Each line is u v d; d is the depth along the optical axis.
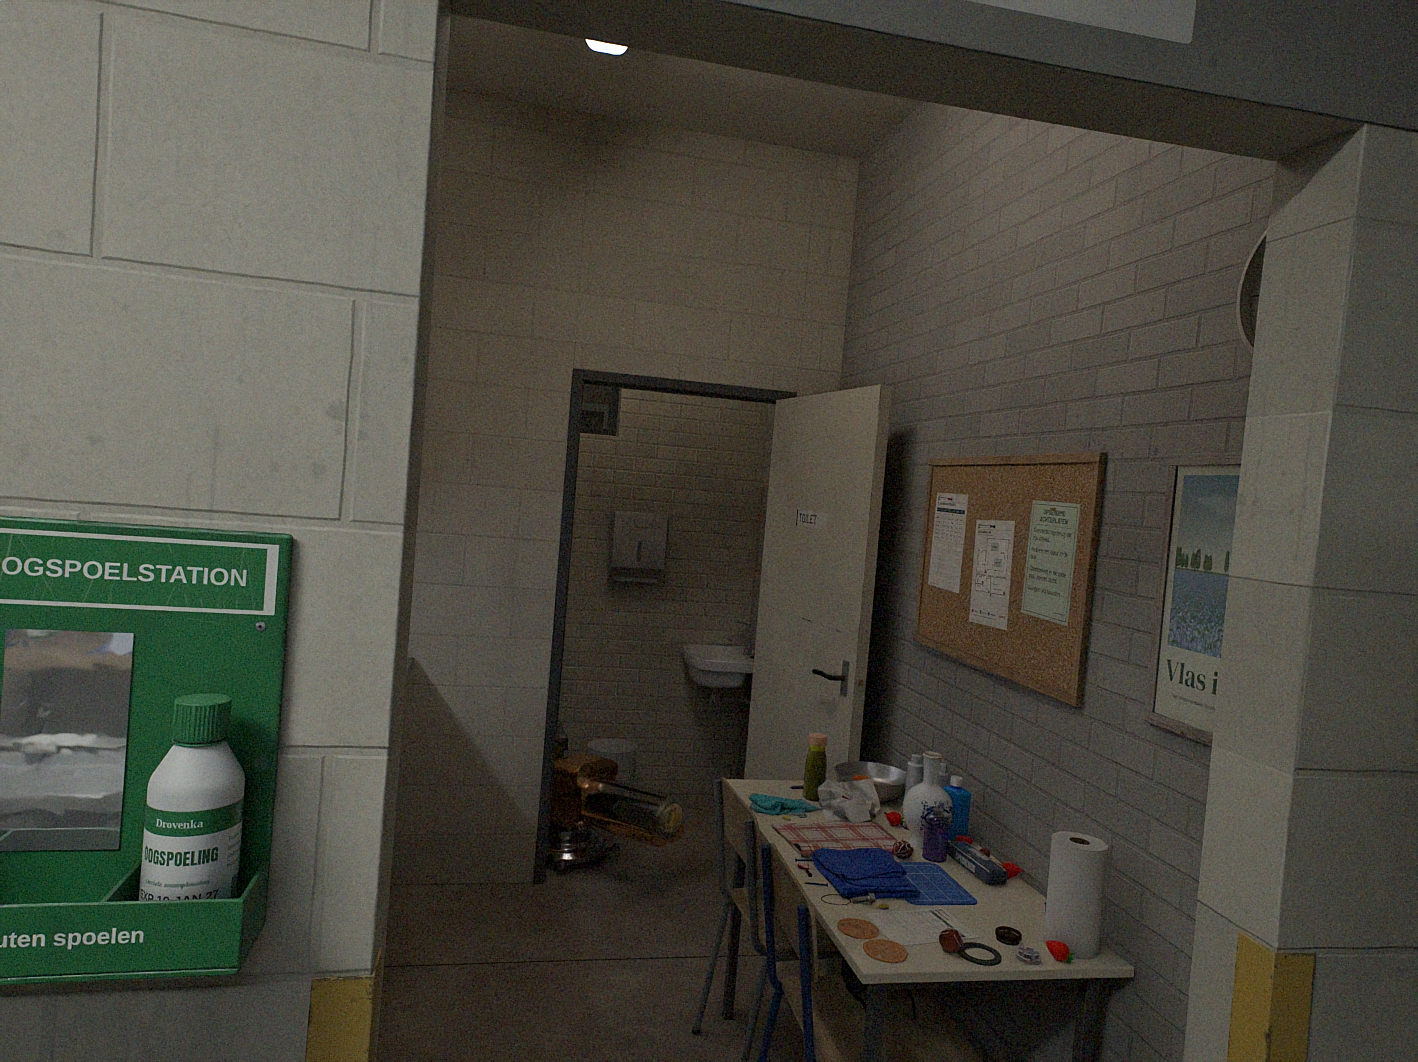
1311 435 1.058
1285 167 1.125
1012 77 0.972
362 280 0.821
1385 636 1.068
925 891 2.276
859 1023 2.219
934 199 3.250
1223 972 1.128
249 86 0.795
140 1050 0.818
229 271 0.799
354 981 0.849
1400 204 1.040
